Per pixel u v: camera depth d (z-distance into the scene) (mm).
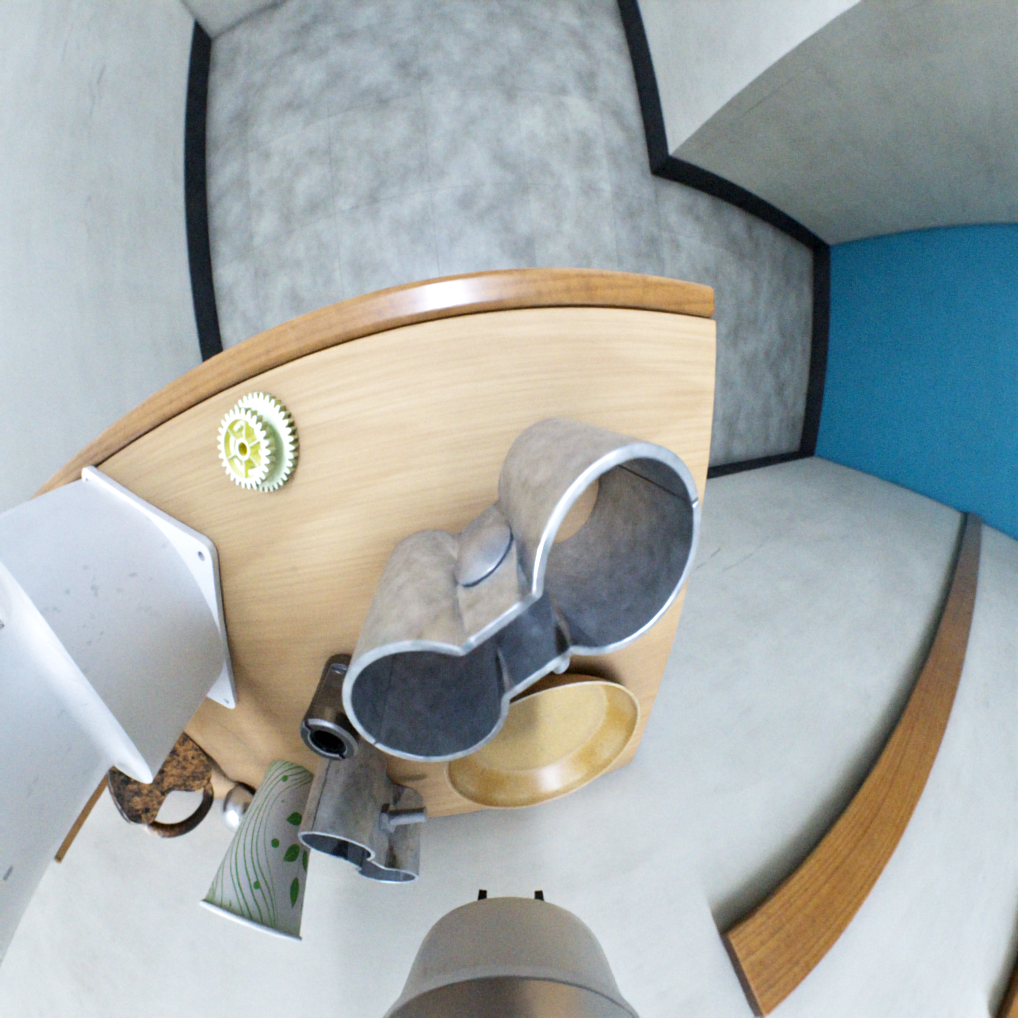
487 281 89
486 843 199
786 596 354
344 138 477
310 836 118
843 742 147
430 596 79
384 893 160
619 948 110
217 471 95
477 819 219
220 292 550
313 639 130
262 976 77
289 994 74
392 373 96
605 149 566
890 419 526
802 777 150
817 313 769
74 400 192
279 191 493
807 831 112
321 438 99
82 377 203
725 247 689
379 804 143
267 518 106
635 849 169
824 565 375
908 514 376
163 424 82
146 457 84
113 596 58
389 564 106
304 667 136
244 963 79
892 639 187
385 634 66
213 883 76
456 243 639
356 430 101
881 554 323
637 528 93
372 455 105
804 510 569
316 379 92
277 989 74
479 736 83
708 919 103
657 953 98
